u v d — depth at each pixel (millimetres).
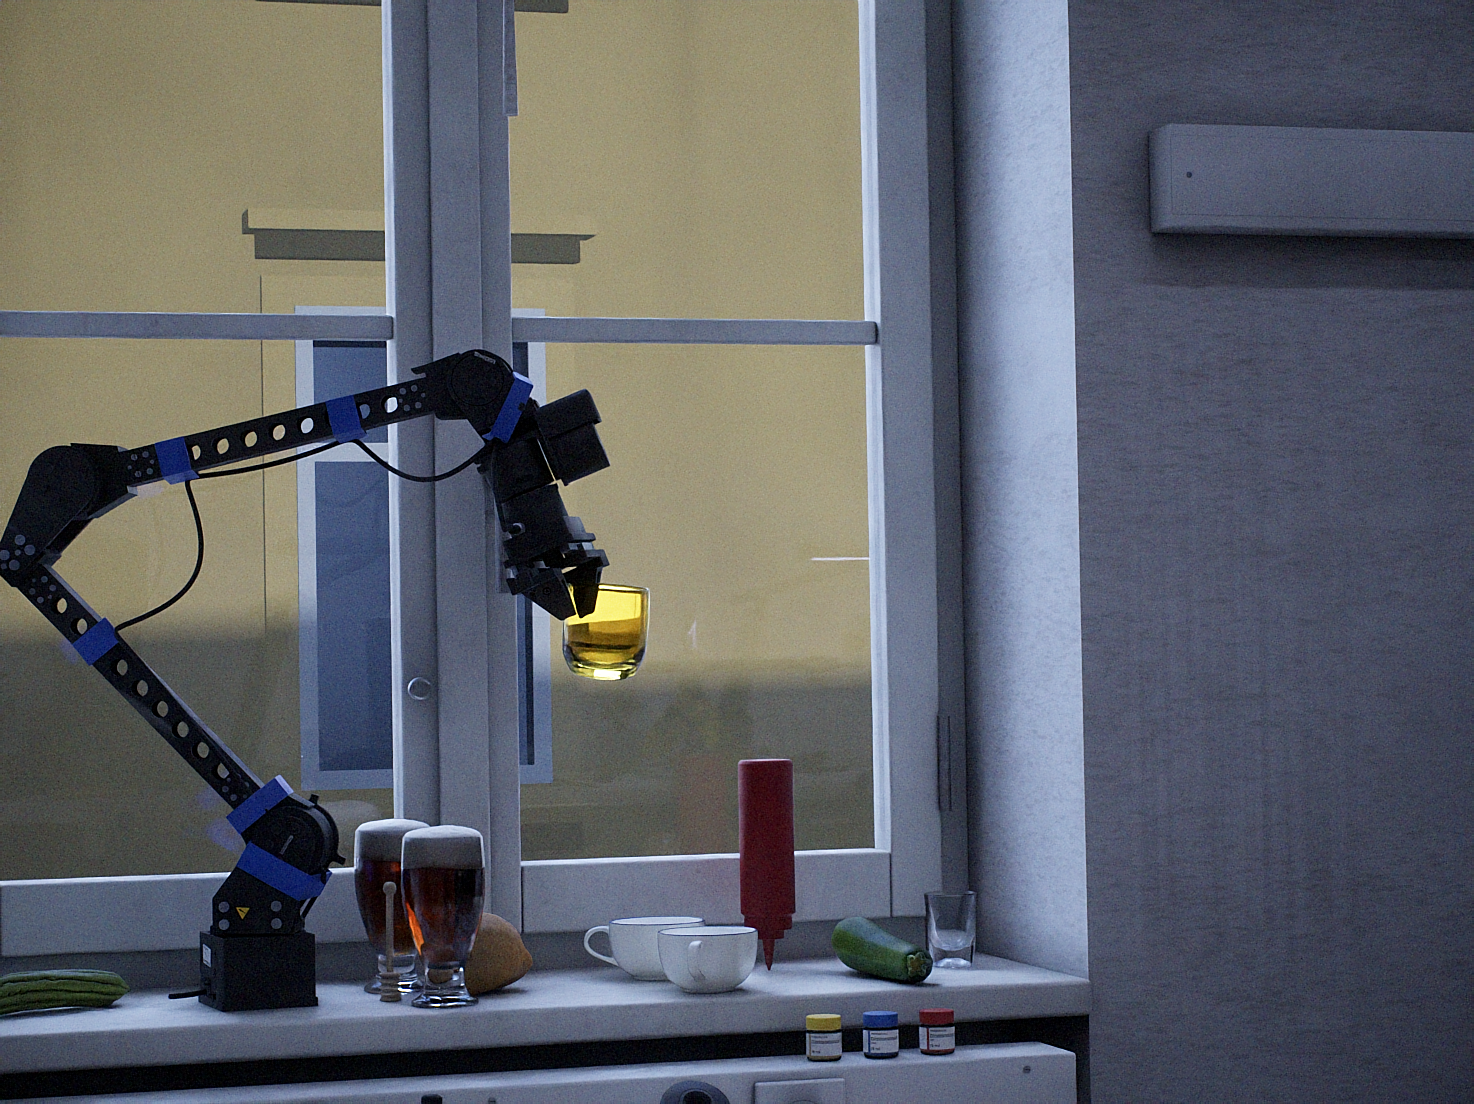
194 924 3111
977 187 3323
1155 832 3081
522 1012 2884
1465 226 3138
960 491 3376
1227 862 3101
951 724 3365
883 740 3336
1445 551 3179
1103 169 3087
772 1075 2845
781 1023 2952
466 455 3187
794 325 3316
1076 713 3078
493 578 3206
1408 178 3121
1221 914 3098
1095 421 3076
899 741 3322
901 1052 2950
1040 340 3158
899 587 3328
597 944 3249
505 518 2949
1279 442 3131
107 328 3117
